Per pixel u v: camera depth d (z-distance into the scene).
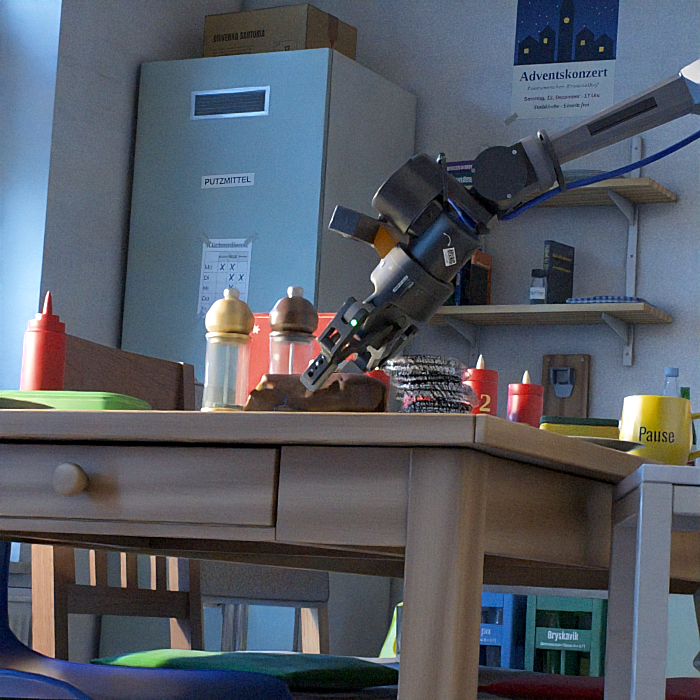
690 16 5.556
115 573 5.486
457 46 5.861
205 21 5.795
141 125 5.647
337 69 5.447
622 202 5.460
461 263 2.088
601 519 2.212
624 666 2.148
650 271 5.507
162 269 5.551
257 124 5.478
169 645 5.380
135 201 5.621
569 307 5.343
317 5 6.090
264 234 5.422
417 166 2.093
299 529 1.957
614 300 5.312
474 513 1.898
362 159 5.572
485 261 5.658
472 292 5.566
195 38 5.970
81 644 5.444
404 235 2.104
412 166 2.093
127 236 5.649
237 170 5.487
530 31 5.764
